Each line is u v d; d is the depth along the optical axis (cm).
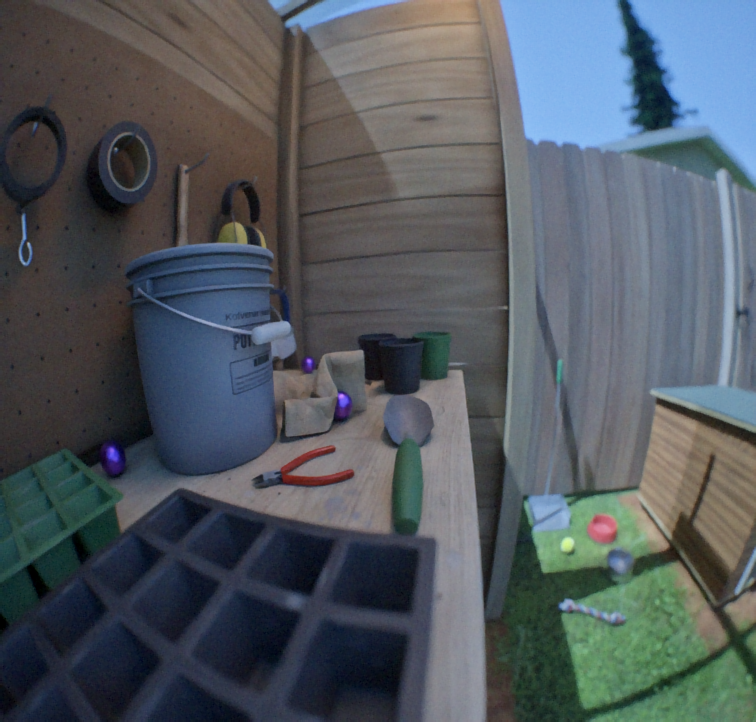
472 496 28.1
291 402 41.5
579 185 126.2
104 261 30.3
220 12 42.8
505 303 79.9
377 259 85.7
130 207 31.8
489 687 67.0
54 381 22.5
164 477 30.2
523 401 77.9
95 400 29.6
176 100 38.0
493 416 85.8
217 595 11.5
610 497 145.3
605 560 99.4
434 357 69.0
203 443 31.4
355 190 83.5
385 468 34.6
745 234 87.9
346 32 73.9
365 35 73.1
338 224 86.4
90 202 25.9
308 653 9.8
